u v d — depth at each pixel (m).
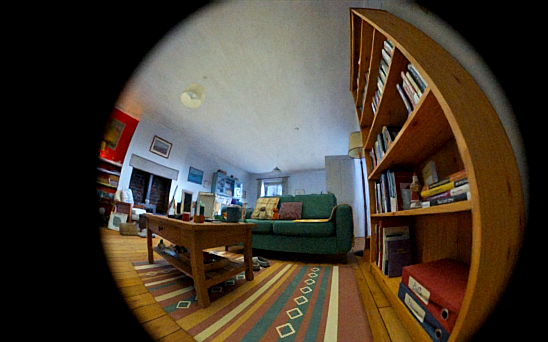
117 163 0.912
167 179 2.599
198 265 0.417
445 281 0.246
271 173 6.713
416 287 0.321
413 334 0.226
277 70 1.581
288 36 1.025
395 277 0.620
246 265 0.771
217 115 2.362
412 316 0.277
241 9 0.503
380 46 0.408
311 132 3.418
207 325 0.277
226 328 0.301
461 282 0.200
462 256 0.318
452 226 0.412
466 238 0.315
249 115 2.581
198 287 0.385
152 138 1.749
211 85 1.557
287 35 1.008
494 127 0.130
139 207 1.328
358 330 0.345
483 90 0.148
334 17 0.753
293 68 1.572
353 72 1.024
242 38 0.921
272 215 1.876
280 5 0.568
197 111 2.054
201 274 0.418
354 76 1.105
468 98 0.158
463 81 0.166
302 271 1.040
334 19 0.781
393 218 0.982
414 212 0.388
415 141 0.464
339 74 1.683
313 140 3.819
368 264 1.127
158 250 0.562
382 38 0.357
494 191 0.120
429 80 0.194
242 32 0.832
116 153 0.912
